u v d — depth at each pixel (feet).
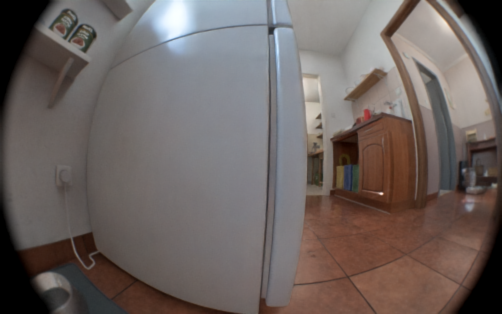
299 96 0.741
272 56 0.819
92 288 0.325
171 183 0.755
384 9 1.970
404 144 2.712
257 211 0.706
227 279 0.679
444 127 3.024
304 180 0.706
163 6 1.011
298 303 0.798
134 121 0.821
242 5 0.861
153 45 0.898
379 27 2.815
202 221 0.722
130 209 0.767
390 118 2.816
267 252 0.718
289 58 0.767
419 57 2.978
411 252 0.902
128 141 0.812
